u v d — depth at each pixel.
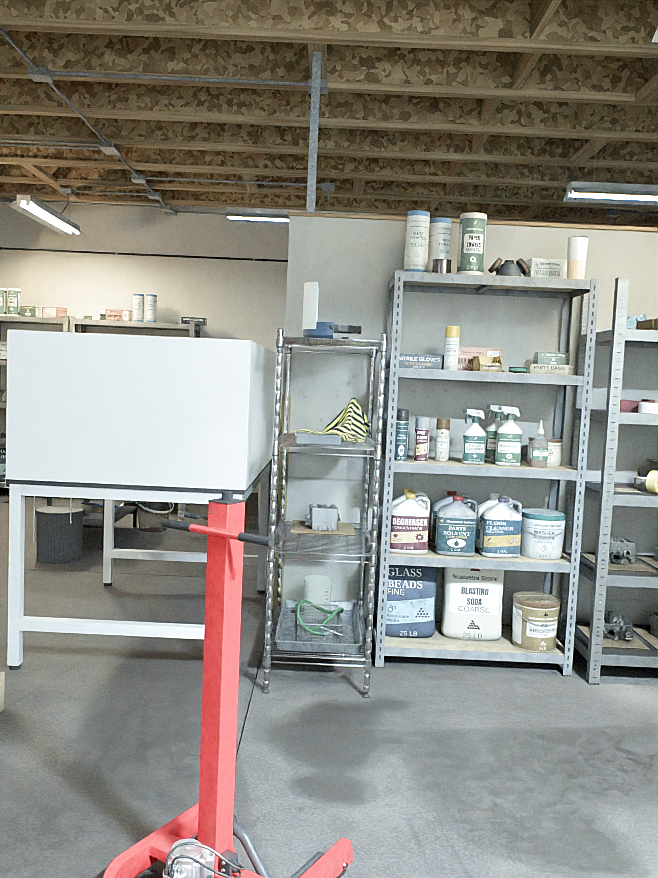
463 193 6.682
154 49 4.247
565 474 3.469
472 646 3.592
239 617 1.885
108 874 1.870
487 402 3.862
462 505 3.553
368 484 3.851
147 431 3.219
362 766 2.624
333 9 3.639
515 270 3.442
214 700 1.862
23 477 3.241
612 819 2.366
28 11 3.648
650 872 2.112
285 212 6.204
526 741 2.866
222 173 6.117
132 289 7.946
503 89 4.226
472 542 3.544
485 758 2.720
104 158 6.082
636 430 3.869
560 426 3.847
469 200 6.660
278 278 7.928
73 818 2.245
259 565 4.661
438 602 3.943
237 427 3.212
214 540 1.840
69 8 3.646
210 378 3.198
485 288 3.633
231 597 1.851
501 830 2.281
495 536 3.546
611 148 5.459
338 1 3.636
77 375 3.204
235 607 1.868
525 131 4.835
